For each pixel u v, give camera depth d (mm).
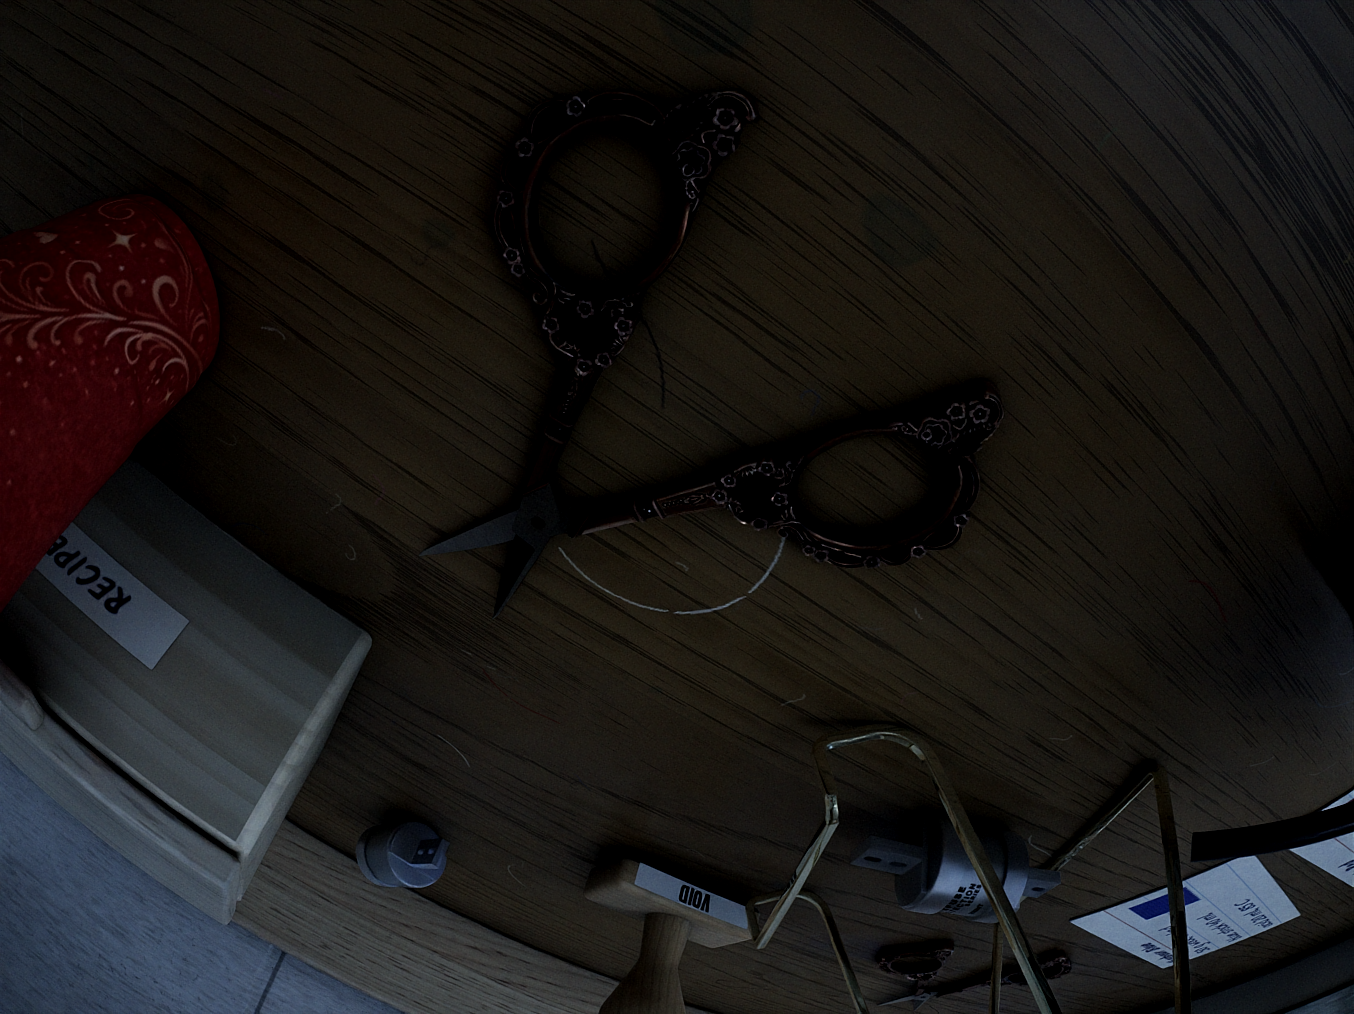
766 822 209
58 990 194
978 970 277
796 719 173
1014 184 92
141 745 130
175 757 134
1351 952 229
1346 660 128
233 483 165
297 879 311
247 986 266
